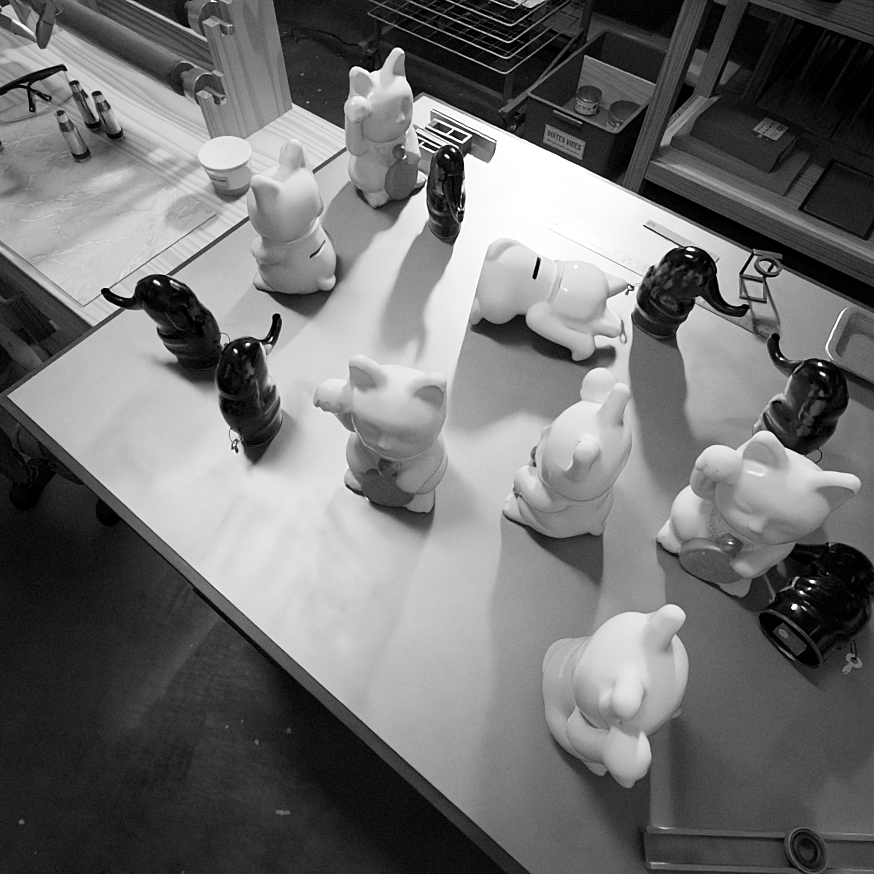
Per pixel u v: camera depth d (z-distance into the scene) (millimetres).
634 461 669
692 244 845
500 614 580
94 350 730
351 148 804
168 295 623
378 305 776
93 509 1576
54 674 1369
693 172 2063
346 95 2555
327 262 752
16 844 1205
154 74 955
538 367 732
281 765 1287
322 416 689
